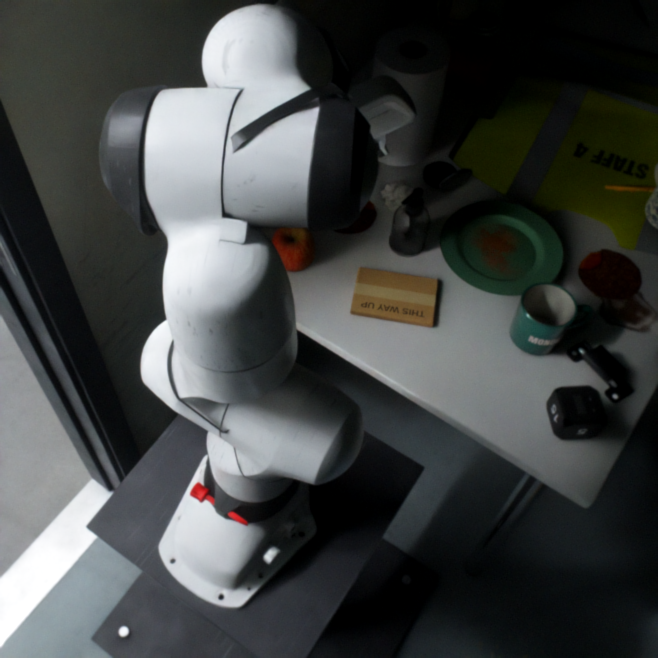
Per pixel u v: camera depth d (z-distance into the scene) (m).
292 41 0.658
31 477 1.907
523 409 1.203
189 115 0.610
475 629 1.682
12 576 1.770
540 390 1.221
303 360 2.074
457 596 1.722
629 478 1.865
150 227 0.664
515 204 1.416
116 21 1.004
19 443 1.959
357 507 1.126
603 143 1.520
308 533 1.097
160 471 1.165
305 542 1.092
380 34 1.694
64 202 1.103
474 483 1.868
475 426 1.189
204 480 1.041
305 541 1.091
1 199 0.979
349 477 1.152
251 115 0.607
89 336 1.317
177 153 0.606
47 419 1.995
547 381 1.229
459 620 1.693
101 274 1.275
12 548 1.809
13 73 0.908
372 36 1.666
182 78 1.184
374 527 1.109
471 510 1.831
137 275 1.370
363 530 1.107
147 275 1.398
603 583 1.729
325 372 2.051
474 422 1.193
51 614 1.723
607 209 1.424
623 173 1.474
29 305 1.183
